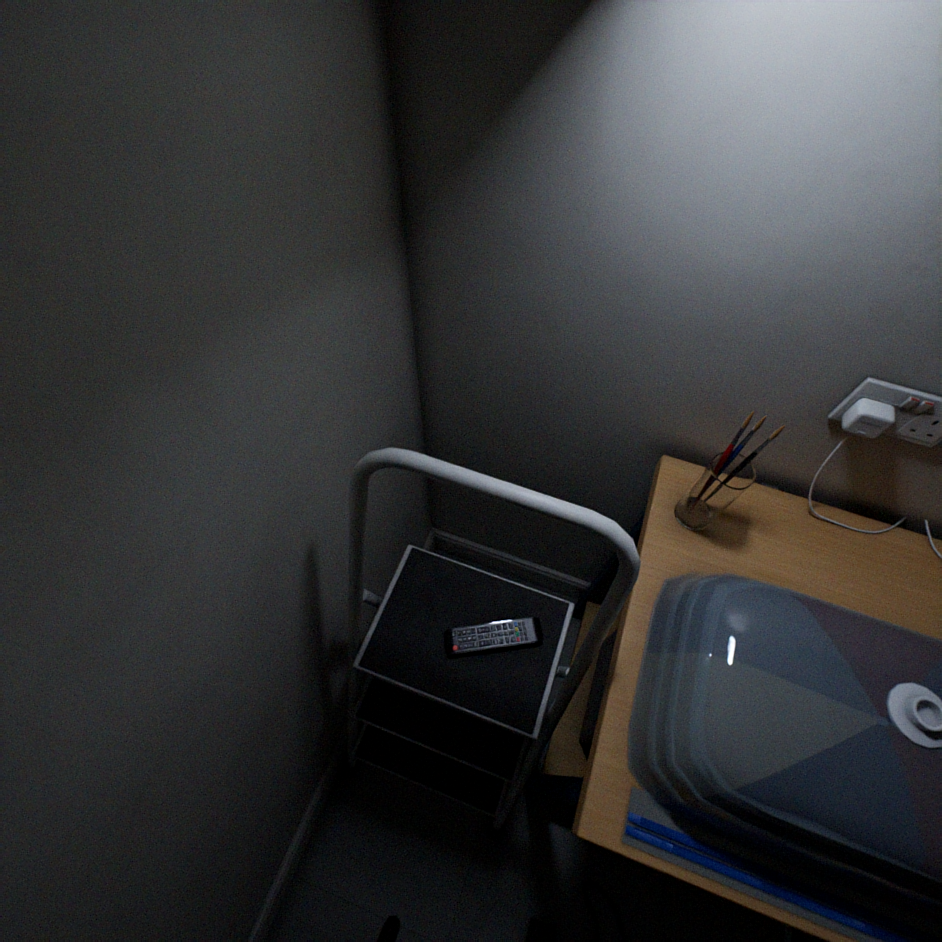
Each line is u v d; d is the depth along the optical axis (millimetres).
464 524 1566
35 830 439
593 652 738
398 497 1182
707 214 587
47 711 409
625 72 504
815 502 894
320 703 1122
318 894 1331
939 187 494
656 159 558
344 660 1194
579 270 704
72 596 396
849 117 475
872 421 696
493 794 1247
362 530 737
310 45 448
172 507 471
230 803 825
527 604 1001
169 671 549
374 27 526
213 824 788
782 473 899
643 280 683
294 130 463
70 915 523
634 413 902
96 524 396
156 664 524
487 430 1103
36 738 408
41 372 319
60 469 352
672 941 1310
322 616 952
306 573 816
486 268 754
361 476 656
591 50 499
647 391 847
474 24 514
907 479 812
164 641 524
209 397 470
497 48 524
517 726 898
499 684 930
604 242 658
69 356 332
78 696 436
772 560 840
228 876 925
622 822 661
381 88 574
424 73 567
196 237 398
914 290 578
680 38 469
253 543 629
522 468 1182
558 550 1487
